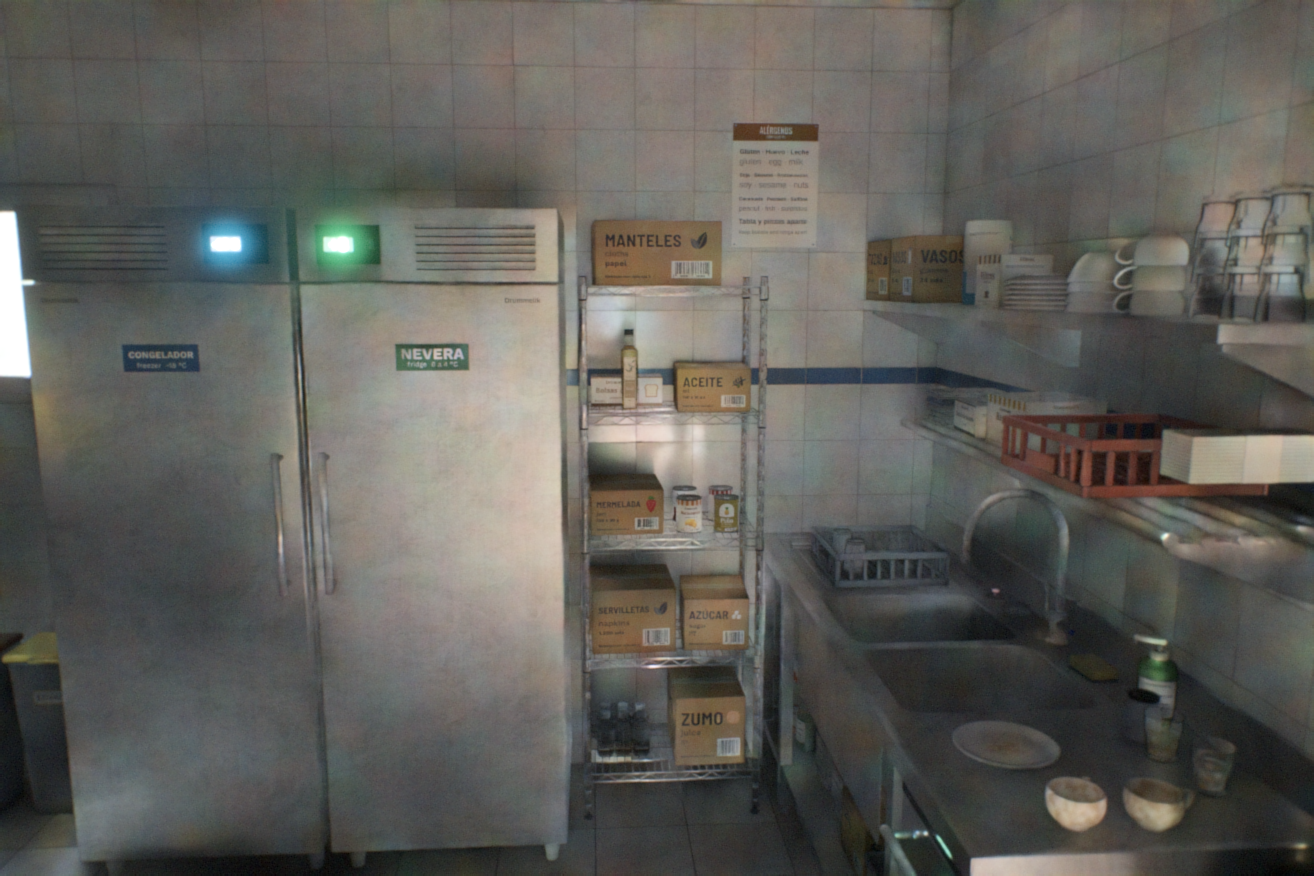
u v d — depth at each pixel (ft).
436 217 8.879
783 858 10.296
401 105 10.942
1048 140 8.882
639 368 11.590
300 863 10.201
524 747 9.728
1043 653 8.097
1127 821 5.573
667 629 10.924
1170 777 6.069
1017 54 9.504
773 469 11.890
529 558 9.426
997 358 10.044
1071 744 6.502
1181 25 6.875
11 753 11.275
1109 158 7.843
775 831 10.803
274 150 10.928
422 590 9.406
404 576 9.373
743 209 11.358
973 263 8.884
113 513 9.094
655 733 12.329
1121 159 7.667
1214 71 6.517
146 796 9.548
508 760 9.739
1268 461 5.235
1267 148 6.016
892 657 8.226
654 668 12.192
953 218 11.218
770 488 11.925
